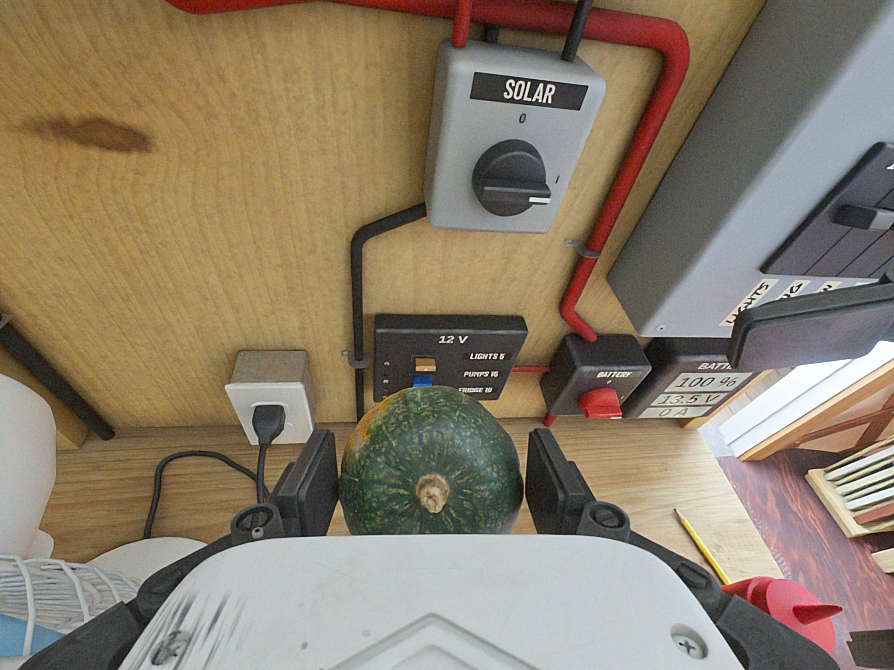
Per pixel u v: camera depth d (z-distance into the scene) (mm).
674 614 68
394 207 300
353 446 148
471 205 248
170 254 310
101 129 241
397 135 261
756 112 228
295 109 243
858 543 1470
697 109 268
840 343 130
